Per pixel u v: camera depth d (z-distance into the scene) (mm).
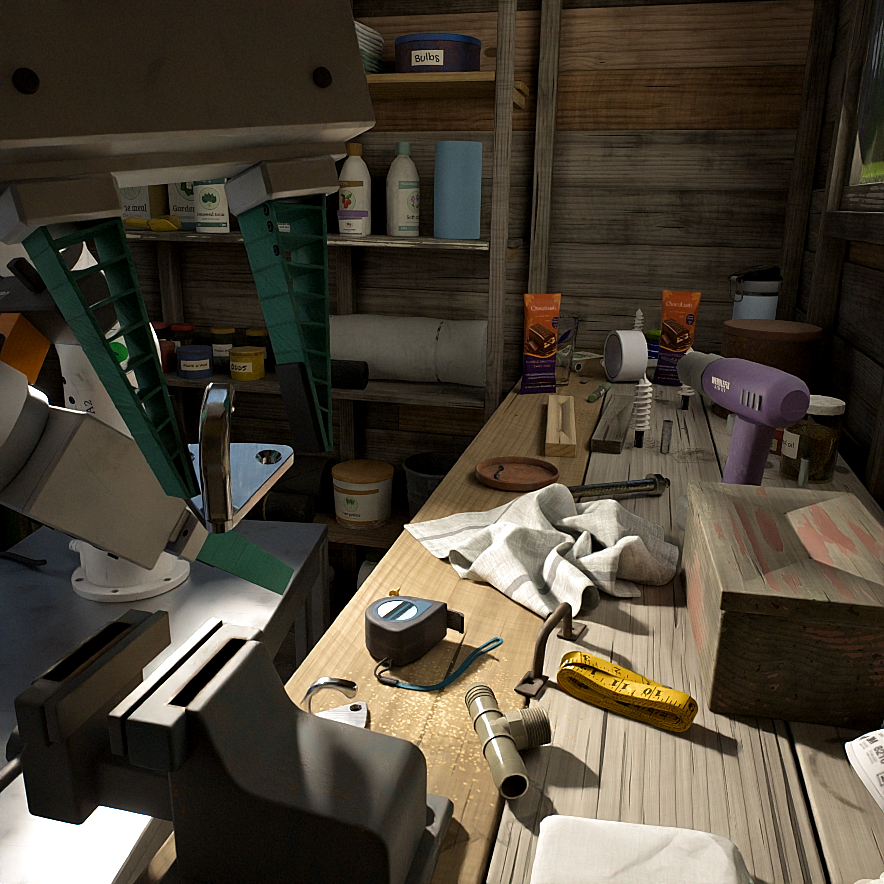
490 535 831
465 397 1992
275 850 404
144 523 419
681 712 567
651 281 2076
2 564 938
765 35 1861
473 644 684
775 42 1861
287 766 420
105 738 452
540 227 2058
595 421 1402
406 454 2381
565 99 2004
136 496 414
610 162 2020
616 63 1957
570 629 690
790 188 1913
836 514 713
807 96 1832
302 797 401
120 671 444
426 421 2338
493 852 469
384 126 2136
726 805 505
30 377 418
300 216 277
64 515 388
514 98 1841
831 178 1484
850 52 1422
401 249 2210
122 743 391
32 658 748
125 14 213
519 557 786
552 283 2140
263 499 2198
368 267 2251
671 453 1227
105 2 209
